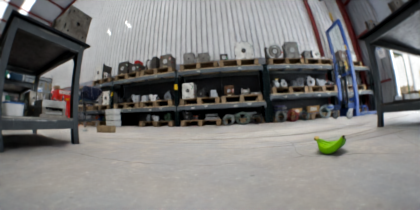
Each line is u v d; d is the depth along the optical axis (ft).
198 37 15.851
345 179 0.983
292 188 1.154
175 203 1.098
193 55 13.563
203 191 1.334
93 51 18.930
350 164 1.256
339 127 4.405
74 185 1.084
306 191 1.030
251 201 1.070
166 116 13.685
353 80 6.951
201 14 16.148
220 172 1.858
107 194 1.091
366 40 2.969
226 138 4.980
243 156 2.572
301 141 3.221
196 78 14.871
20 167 0.948
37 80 4.256
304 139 3.403
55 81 21.054
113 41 18.179
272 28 14.507
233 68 12.557
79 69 3.505
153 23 17.100
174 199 1.167
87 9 20.814
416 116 2.297
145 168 2.001
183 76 15.228
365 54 10.992
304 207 0.810
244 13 15.132
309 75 13.117
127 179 1.531
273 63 13.129
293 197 0.994
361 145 1.783
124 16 18.259
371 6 7.507
